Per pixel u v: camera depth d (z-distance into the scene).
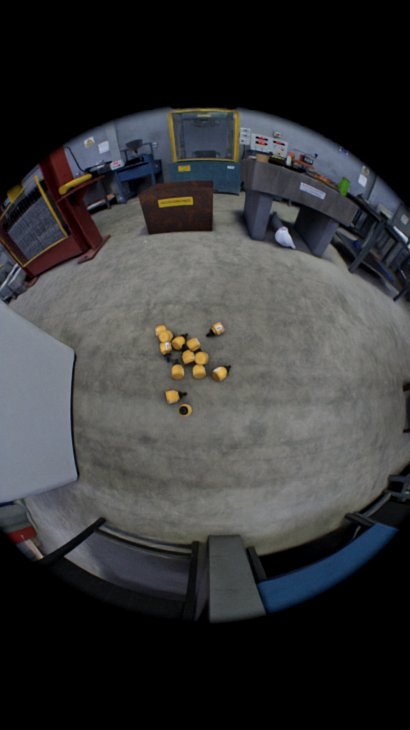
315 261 0.941
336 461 0.529
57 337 0.788
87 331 0.783
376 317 0.786
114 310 0.814
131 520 0.481
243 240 0.990
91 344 0.756
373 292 0.884
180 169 1.039
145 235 1.065
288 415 0.624
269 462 0.568
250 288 0.827
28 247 0.638
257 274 0.864
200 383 0.680
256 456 0.580
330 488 0.482
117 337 0.760
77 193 0.437
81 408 0.654
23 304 0.984
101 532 0.350
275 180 0.438
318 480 0.511
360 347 0.707
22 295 1.057
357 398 0.617
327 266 0.932
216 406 0.650
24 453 0.266
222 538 0.430
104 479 0.550
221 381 0.680
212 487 0.546
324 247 0.847
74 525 0.412
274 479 0.541
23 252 0.650
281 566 0.299
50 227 0.590
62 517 0.417
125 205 1.533
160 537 0.451
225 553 0.320
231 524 0.477
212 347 0.726
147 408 0.654
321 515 0.427
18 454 0.234
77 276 0.963
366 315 0.786
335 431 0.580
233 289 0.825
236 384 0.674
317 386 0.654
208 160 0.917
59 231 0.685
